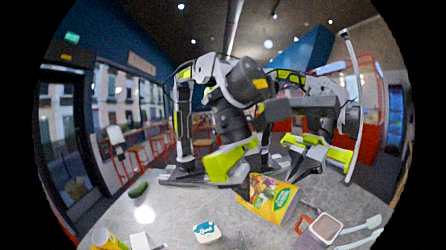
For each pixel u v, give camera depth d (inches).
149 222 8.76
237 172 5.10
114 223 5.67
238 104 6.24
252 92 5.11
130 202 11.38
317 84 6.99
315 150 6.09
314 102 5.49
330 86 5.72
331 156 4.91
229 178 4.95
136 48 76.73
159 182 18.39
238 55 208.16
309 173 6.21
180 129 17.18
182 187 18.12
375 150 23.99
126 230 5.74
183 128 17.66
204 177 19.17
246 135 6.93
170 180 17.78
